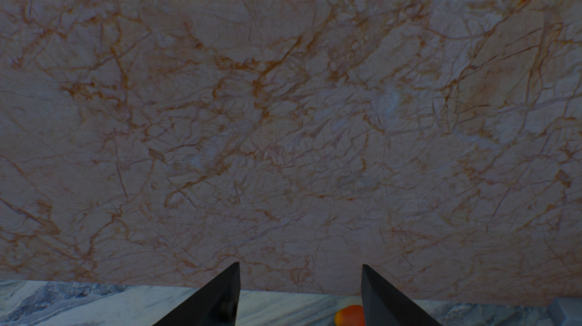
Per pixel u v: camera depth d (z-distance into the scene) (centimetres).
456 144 31.0
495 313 45.0
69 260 43.3
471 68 26.7
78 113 30.4
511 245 38.8
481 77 27.1
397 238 38.8
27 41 26.7
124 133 31.5
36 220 39.0
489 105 28.6
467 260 40.7
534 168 32.3
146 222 38.6
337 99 28.7
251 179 34.3
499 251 39.5
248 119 30.1
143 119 30.5
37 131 31.7
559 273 41.5
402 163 32.5
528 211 35.6
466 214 36.2
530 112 28.8
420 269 42.0
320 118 29.8
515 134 30.1
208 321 9.0
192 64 27.3
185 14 25.0
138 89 28.8
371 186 34.3
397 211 36.3
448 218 36.6
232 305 9.9
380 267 42.1
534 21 24.6
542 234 37.6
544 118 29.1
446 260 40.8
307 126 30.4
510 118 29.2
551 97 28.0
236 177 34.2
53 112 30.4
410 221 37.1
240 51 26.5
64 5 25.0
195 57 26.9
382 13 24.5
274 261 42.1
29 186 35.9
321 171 33.4
